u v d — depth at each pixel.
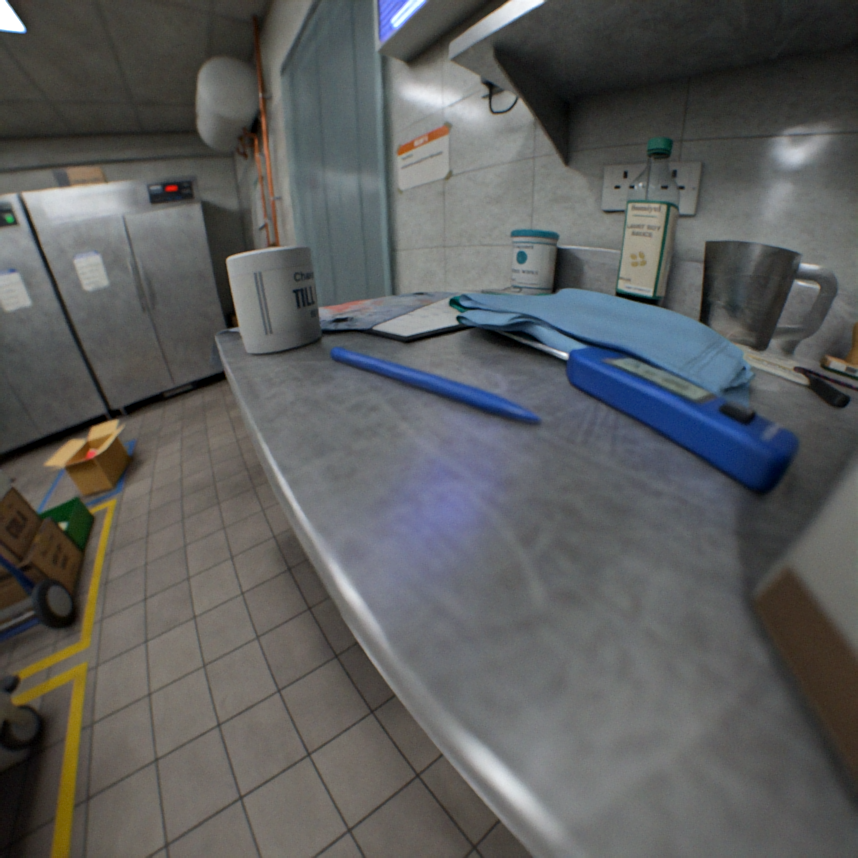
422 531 0.076
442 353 0.201
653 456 0.100
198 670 0.684
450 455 0.103
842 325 0.238
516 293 0.438
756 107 0.225
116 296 1.807
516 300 0.250
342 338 0.249
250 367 0.198
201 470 1.548
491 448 0.107
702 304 0.332
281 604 0.917
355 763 0.542
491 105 0.486
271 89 1.235
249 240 2.735
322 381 0.165
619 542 0.069
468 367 0.177
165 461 1.623
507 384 0.155
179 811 0.390
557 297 0.285
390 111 0.715
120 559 0.981
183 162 2.091
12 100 0.889
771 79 0.198
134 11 0.735
